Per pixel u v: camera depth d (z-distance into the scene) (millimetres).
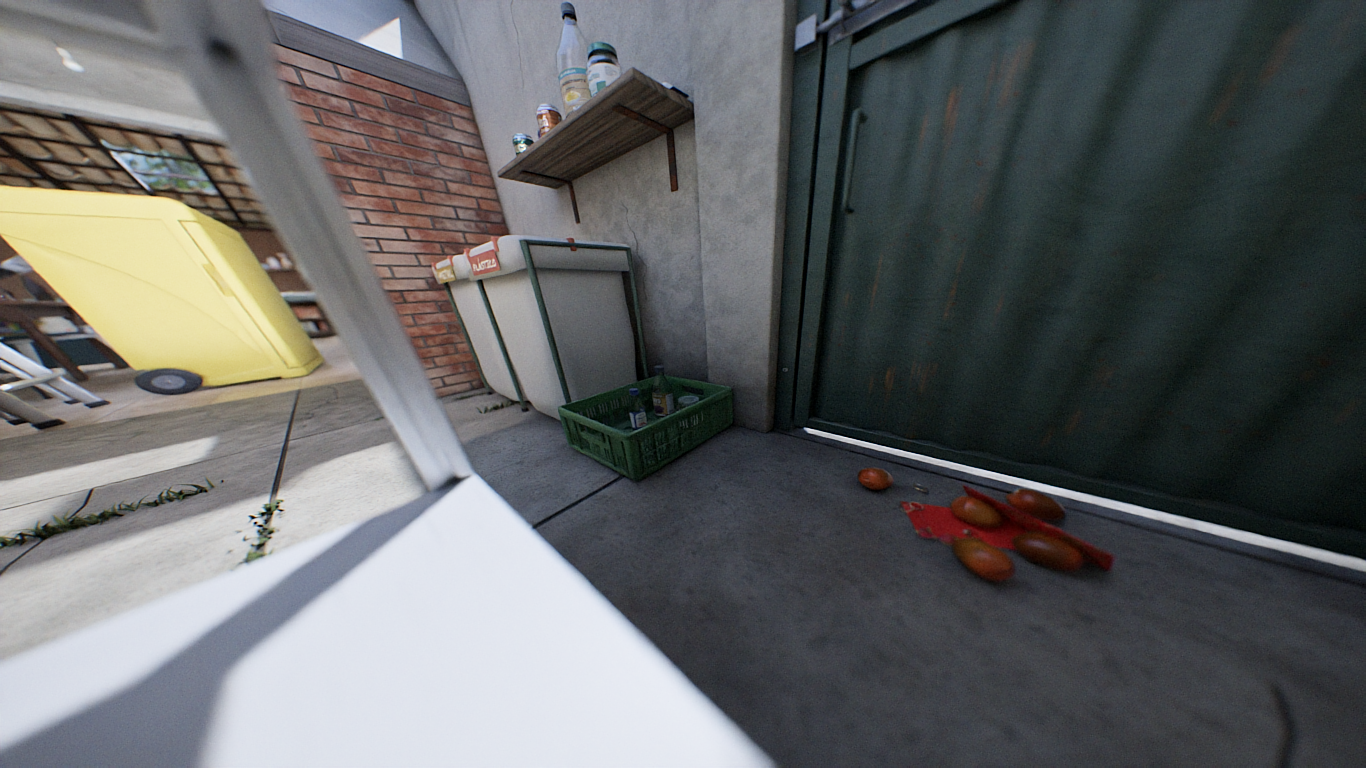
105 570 538
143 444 1079
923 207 549
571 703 181
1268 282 383
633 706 178
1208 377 436
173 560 552
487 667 201
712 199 725
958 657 347
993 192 491
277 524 630
